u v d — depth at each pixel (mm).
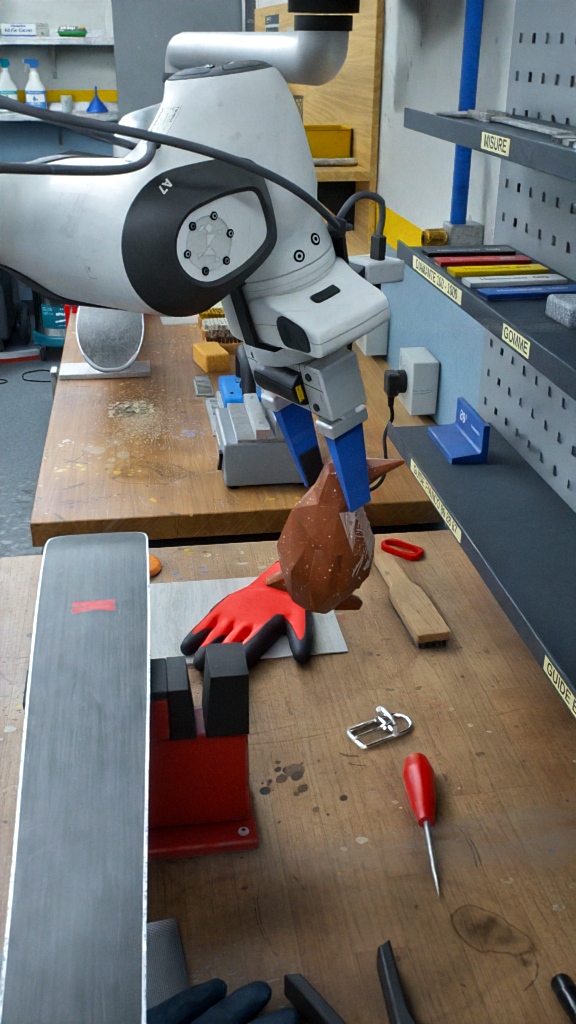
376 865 849
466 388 1393
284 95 632
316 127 2005
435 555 1360
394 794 929
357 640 1166
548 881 834
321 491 807
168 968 752
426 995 734
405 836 880
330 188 1934
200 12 3706
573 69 967
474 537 966
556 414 1054
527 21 1071
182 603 1234
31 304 6013
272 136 627
